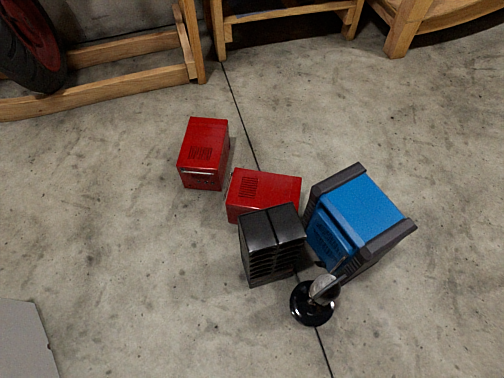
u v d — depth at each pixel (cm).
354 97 137.2
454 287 93.6
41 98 126.5
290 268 87.5
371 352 84.8
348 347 85.6
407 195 111.0
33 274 96.7
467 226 104.4
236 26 166.5
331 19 170.5
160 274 96.9
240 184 96.4
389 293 93.3
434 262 98.0
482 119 130.6
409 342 85.8
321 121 129.8
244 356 84.9
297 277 97.4
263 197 94.0
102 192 112.5
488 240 101.7
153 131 127.5
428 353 84.3
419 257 99.0
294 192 94.8
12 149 123.6
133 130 127.9
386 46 151.5
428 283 94.5
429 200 109.9
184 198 111.0
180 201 110.4
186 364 83.8
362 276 96.1
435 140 124.5
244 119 130.7
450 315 89.4
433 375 81.8
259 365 83.6
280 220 68.4
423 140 124.4
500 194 111.0
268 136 125.8
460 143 123.7
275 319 89.9
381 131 126.8
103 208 109.1
